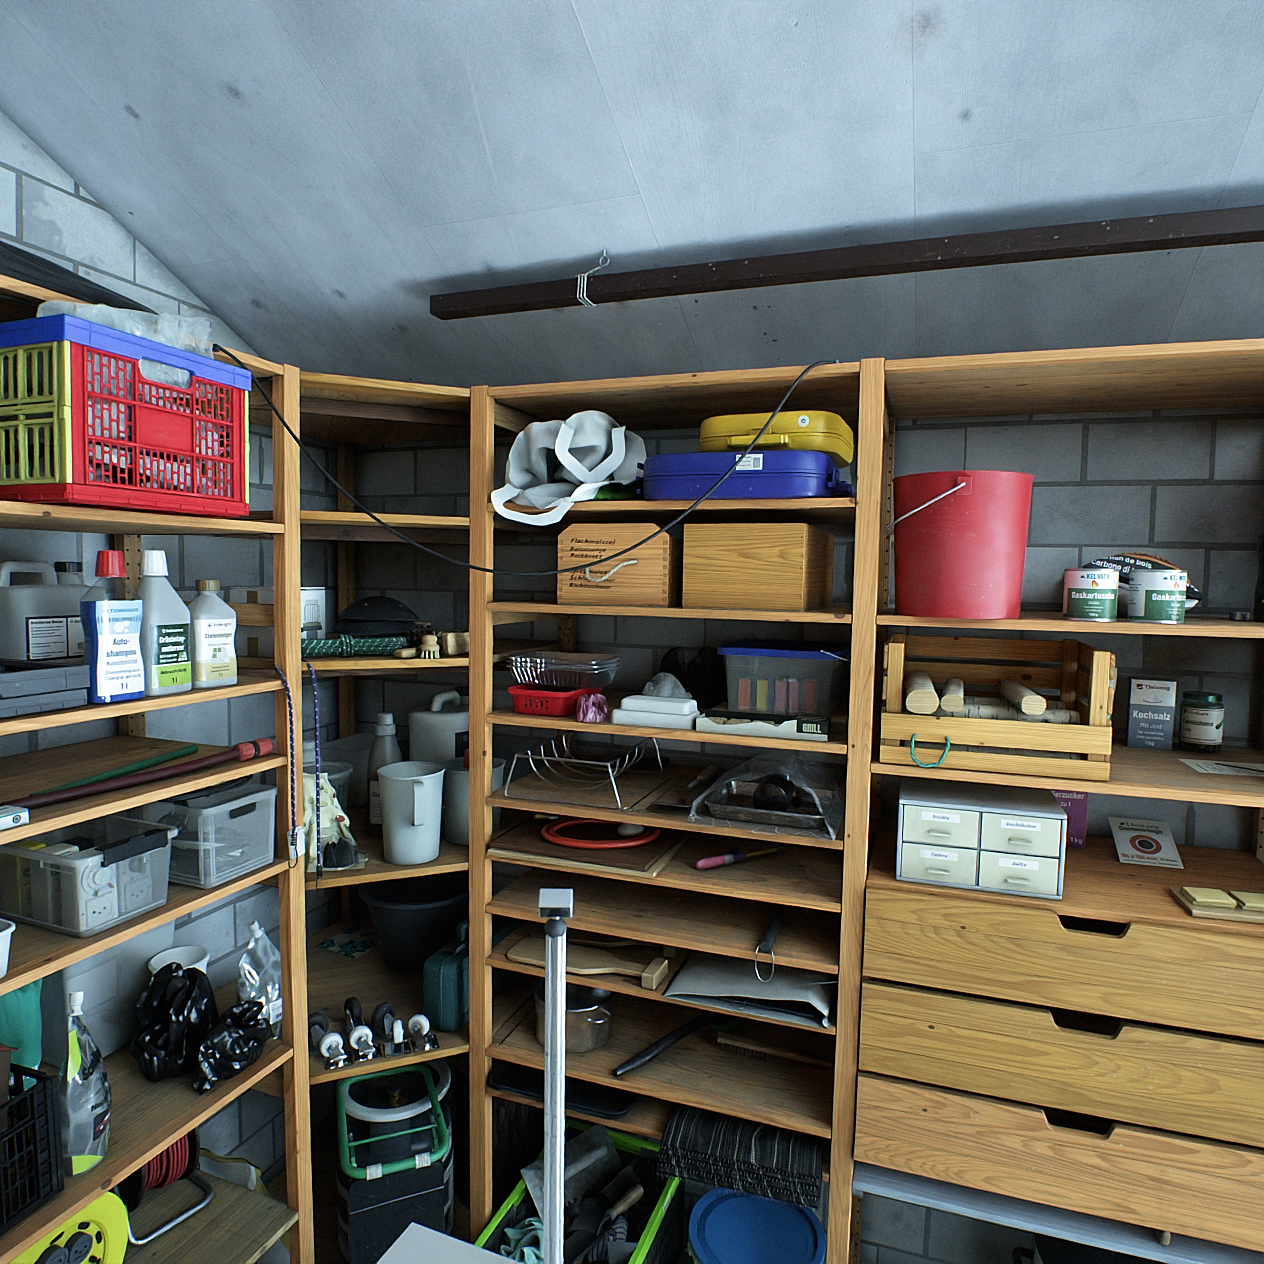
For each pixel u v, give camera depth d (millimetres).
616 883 2030
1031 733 1478
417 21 1291
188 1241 1657
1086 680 1628
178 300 1986
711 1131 1727
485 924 1886
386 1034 1942
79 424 1150
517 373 2127
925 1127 1560
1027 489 1476
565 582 1791
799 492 1570
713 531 1664
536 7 1242
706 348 1919
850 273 1542
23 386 1160
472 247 1736
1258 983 1357
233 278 1948
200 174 1658
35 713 1222
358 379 1721
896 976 1563
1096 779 1447
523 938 1996
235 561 2188
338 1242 2125
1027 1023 1487
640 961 1887
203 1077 1555
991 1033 1510
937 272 1598
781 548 1617
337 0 1277
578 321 1903
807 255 1542
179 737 2042
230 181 1664
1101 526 1868
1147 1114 1426
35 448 1158
